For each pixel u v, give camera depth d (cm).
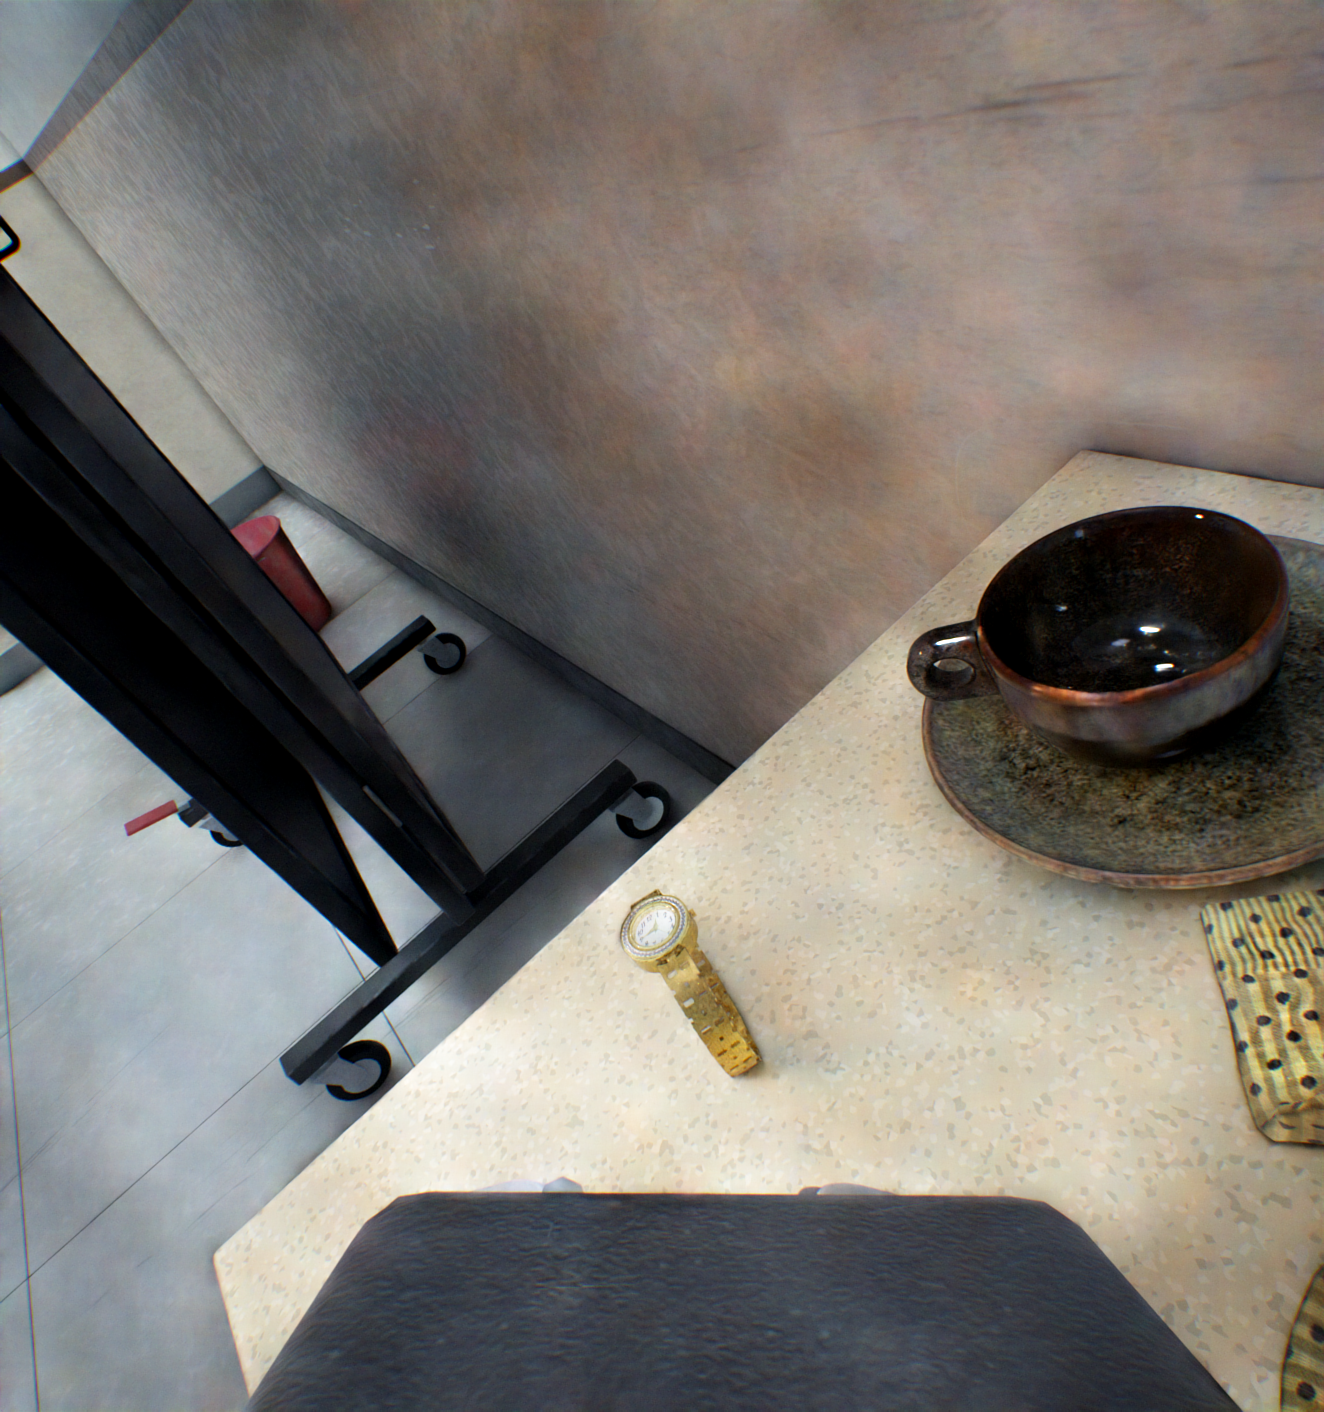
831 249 52.6
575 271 76.1
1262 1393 21.8
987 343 48.7
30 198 288.6
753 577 89.6
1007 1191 26.7
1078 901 31.7
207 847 205.0
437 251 94.4
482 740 189.1
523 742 182.9
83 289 302.6
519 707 191.5
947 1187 27.4
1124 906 30.9
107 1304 133.8
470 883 128.2
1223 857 29.5
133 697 100.7
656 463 88.9
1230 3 31.1
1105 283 41.3
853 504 68.2
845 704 42.5
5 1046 186.3
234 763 123.7
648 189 61.6
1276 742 31.6
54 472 88.7
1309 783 30.3
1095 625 36.2
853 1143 29.4
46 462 88.1
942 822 36.1
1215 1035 27.2
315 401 193.7
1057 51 36.3
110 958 191.7
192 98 121.0
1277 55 31.1
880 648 44.1
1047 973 30.5
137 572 95.1
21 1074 178.0
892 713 41.0
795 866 37.6
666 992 36.1
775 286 58.4
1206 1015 27.7
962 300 48.0
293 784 149.7
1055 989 30.0
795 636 91.4
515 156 71.2
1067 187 39.7
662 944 29.9
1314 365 36.9
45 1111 167.9
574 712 182.5
